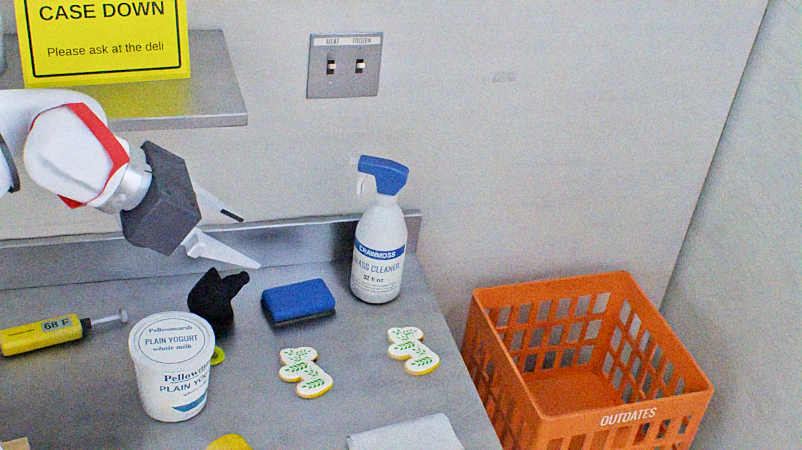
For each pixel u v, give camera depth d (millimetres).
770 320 1812
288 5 1508
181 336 1448
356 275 1711
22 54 1286
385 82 1636
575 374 2130
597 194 1916
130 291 1686
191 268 1731
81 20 1295
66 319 1580
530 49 1673
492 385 1833
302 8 1517
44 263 1643
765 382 1840
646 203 1966
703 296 2009
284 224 1730
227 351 1602
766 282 1814
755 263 1841
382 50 1598
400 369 1613
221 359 1578
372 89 1631
